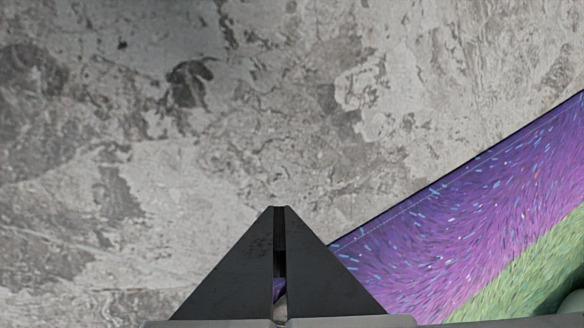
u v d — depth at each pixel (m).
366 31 0.230
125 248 0.216
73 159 0.193
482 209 0.309
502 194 0.313
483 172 0.297
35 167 0.187
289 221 0.132
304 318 0.082
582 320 0.063
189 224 0.226
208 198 0.225
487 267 0.334
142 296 0.228
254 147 0.226
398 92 0.250
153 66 0.194
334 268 0.104
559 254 0.373
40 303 0.207
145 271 0.224
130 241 0.216
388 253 0.285
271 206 0.144
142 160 0.205
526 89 0.292
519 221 0.332
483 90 0.276
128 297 0.225
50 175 0.191
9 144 0.179
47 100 0.180
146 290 0.228
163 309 0.236
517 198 0.321
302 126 0.233
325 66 0.227
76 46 0.178
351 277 0.100
